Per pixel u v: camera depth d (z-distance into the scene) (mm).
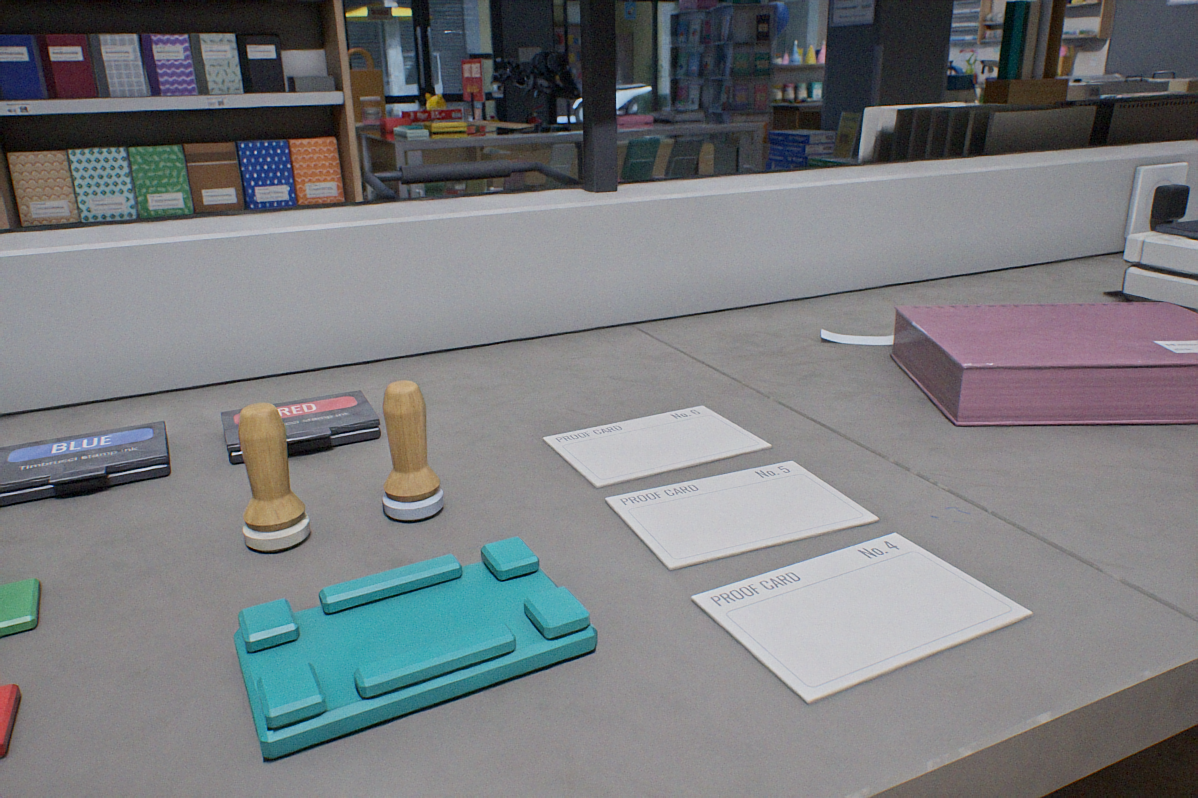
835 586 404
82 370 648
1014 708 329
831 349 746
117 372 658
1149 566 418
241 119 2487
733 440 564
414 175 1192
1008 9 4266
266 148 2443
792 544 444
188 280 660
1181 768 676
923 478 514
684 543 443
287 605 367
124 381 662
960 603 389
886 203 912
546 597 368
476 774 303
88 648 375
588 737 319
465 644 339
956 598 393
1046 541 443
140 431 566
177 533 468
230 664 363
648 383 675
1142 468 518
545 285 781
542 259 772
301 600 406
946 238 960
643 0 8657
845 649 360
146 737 324
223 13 2395
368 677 322
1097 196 1039
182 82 2317
